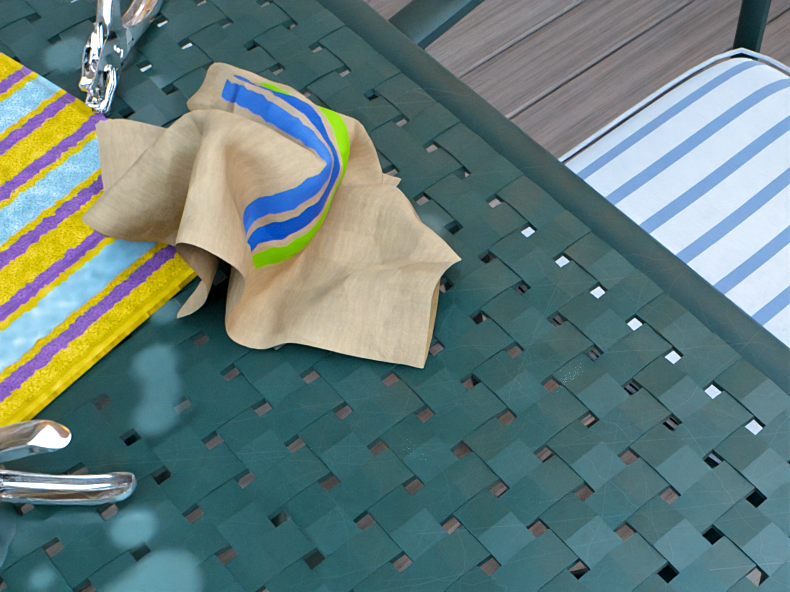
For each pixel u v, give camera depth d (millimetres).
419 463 523
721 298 568
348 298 546
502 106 1671
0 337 553
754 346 553
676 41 1740
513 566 496
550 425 532
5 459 462
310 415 536
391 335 544
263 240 529
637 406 538
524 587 491
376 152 624
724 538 503
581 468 521
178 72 656
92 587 1288
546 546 501
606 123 1653
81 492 512
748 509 510
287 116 527
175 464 524
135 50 667
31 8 687
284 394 544
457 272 580
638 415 535
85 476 507
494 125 631
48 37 674
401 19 787
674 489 517
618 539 503
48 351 549
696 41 1740
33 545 503
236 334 550
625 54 1727
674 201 939
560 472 520
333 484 1353
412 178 613
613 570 494
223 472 521
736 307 568
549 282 575
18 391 537
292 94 571
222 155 473
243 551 501
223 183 472
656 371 548
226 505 513
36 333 554
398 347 544
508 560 498
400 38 668
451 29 1758
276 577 495
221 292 574
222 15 682
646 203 938
